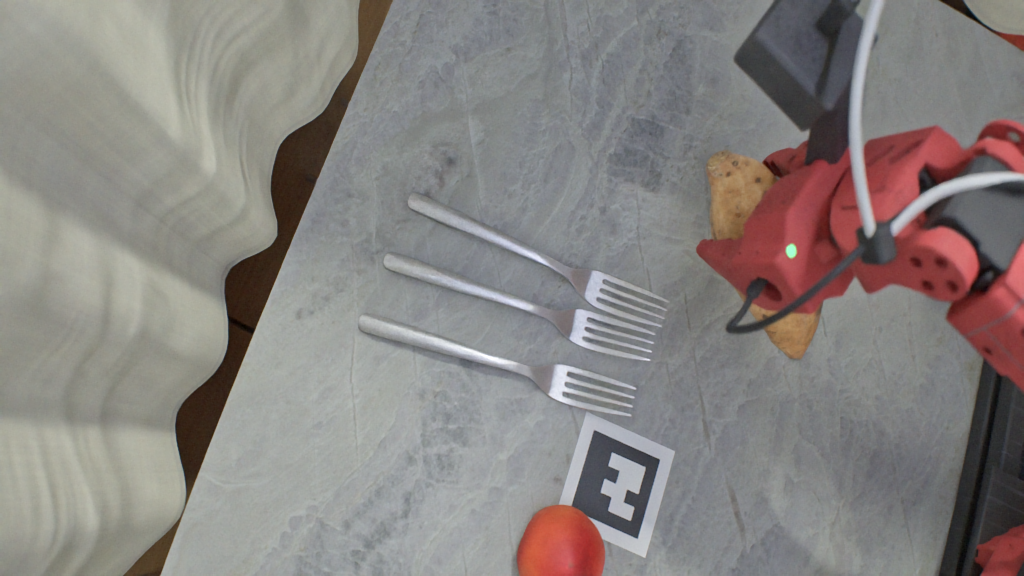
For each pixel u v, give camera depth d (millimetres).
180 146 303
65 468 295
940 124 473
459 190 457
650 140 466
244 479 421
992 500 379
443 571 413
